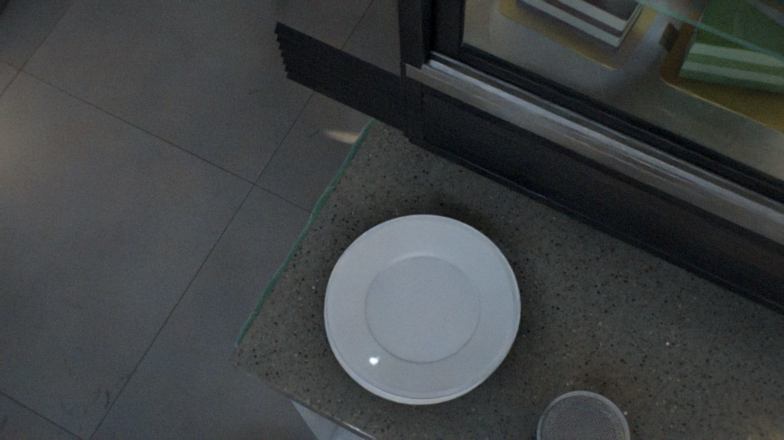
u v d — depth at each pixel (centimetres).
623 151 77.5
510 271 88.0
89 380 181.5
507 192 95.7
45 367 182.7
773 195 75.3
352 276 88.9
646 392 87.8
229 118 201.5
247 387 180.1
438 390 84.1
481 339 86.4
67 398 180.4
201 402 179.3
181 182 196.4
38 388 181.3
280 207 193.6
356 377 85.5
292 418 177.7
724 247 83.3
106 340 184.4
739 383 87.9
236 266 189.2
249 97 203.3
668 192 79.3
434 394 84.0
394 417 87.7
